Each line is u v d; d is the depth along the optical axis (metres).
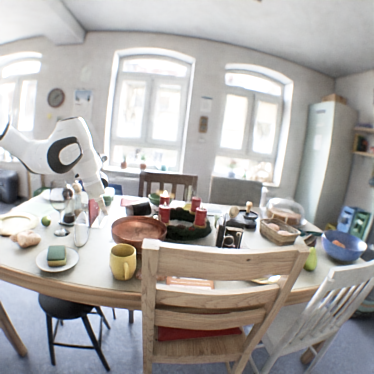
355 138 2.192
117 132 2.875
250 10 1.629
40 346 0.755
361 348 0.781
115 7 1.757
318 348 0.771
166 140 2.962
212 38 2.437
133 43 2.417
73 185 0.902
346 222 2.183
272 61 2.615
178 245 0.428
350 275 0.468
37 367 0.612
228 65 2.640
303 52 2.240
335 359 0.775
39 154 0.444
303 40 1.935
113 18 2.007
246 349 0.580
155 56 2.691
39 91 2.423
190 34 2.396
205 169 2.893
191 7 1.744
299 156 2.973
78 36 2.142
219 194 1.536
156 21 2.100
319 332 0.641
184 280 0.598
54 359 0.677
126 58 2.659
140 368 0.811
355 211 2.052
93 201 0.883
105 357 0.833
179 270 0.427
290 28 1.768
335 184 2.484
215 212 1.244
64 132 0.478
